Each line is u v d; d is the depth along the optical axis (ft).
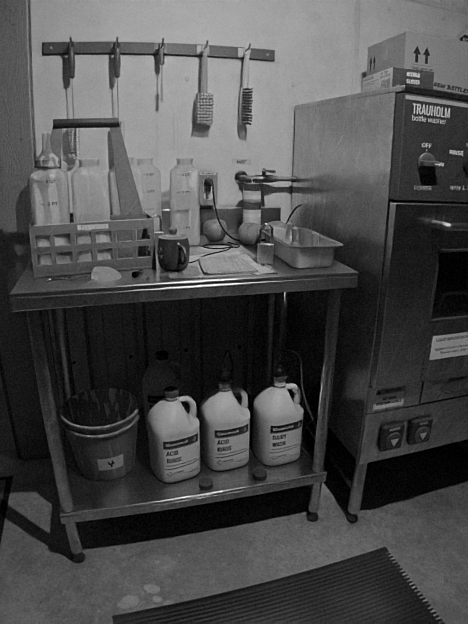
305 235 4.995
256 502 5.524
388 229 3.889
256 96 5.431
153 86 5.081
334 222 4.829
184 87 5.177
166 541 4.886
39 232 3.714
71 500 4.277
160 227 4.818
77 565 4.484
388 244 3.910
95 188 3.785
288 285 4.019
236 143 5.556
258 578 4.438
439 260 4.037
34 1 4.423
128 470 4.874
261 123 5.556
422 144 3.632
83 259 3.939
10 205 5.037
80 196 3.765
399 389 4.490
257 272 4.015
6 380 5.666
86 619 3.881
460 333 4.391
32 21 4.489
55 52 4.636
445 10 5.673
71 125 3.816
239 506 5.453
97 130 5.073
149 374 5.456
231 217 5.787
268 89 5.440
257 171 5.739
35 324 3.627
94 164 3.799
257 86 5.394
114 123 3.932
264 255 4.293
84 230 3.838
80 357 5.926
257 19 5.126
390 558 4.647
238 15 5.055
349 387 4.785
